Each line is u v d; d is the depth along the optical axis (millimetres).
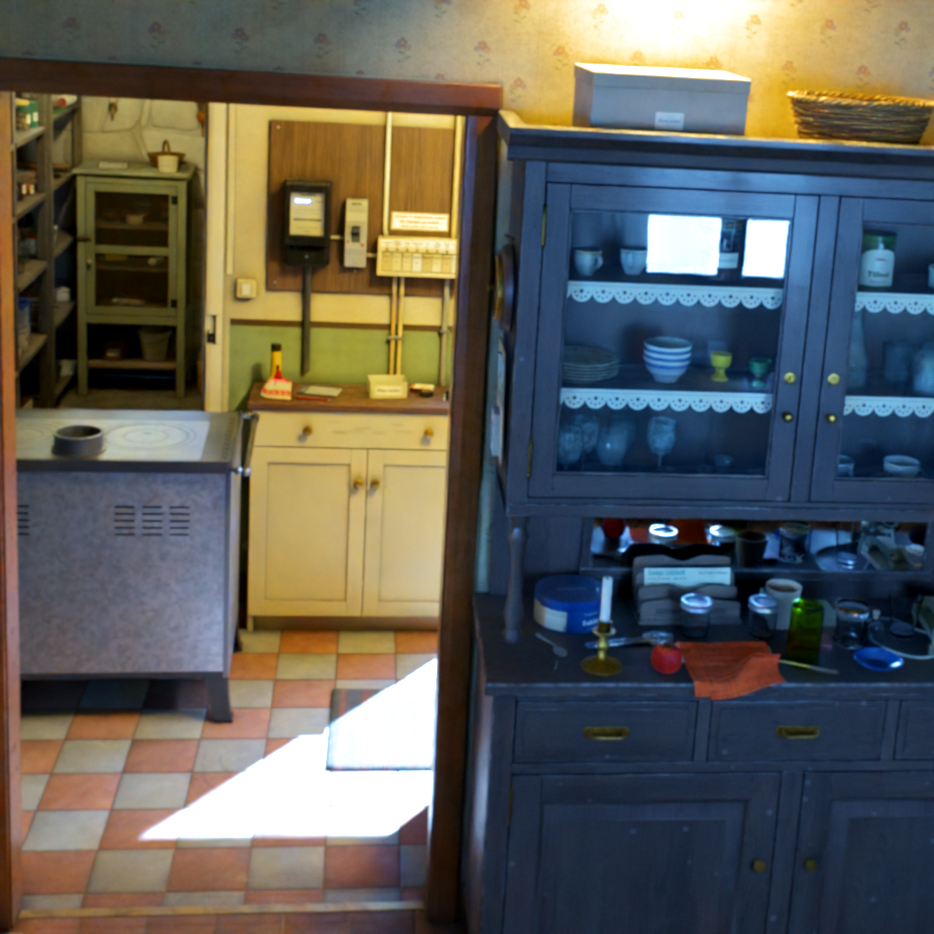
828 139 3397
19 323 7329
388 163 5415
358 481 5374
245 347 5527
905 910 3578
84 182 7906
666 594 3660
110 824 4262
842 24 3560
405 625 5602
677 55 3523
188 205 8301
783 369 3401
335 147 5392
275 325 5523
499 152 3518
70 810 4320
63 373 8144
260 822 4322
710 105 3299
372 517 5444
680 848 3459
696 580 3700
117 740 4706
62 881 3992
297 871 4105
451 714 3803
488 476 3691
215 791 4462
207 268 5434
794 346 3392
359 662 5330
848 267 3368
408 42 3434
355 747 4750
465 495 3679
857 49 3578
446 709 3799
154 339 8259
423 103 3455
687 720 3383
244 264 5460
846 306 3388
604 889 3455
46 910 3866
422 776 4622
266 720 4889
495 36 3457
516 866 3409
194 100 3399
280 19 3384
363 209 5406
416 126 5433
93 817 4289
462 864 3917
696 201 3287
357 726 4878
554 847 3417
